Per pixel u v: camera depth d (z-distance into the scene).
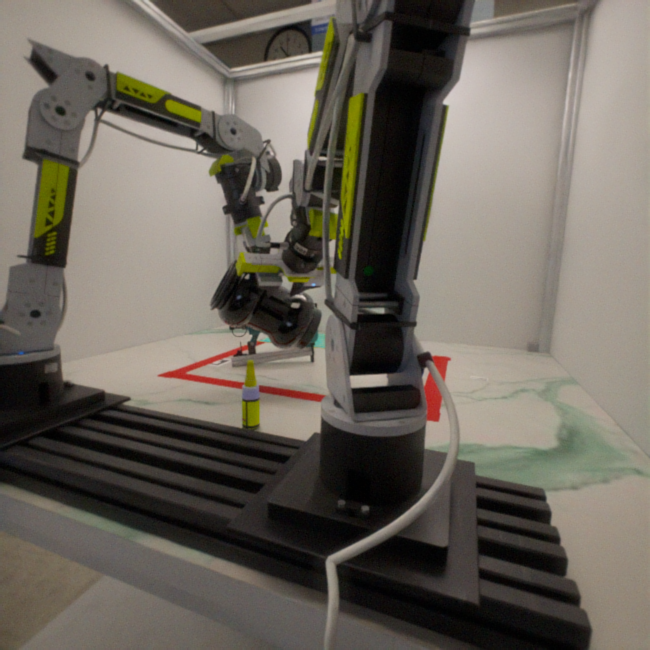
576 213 0.980
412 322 0.317
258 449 0.437
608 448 0.542
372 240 0.332
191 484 0.362
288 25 2.112
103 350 1.024
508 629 0.249
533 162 1.121
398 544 0.271
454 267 1.240
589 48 0.985
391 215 0.327
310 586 0.294
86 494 0.382
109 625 0.925
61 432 0.468
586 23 1.009
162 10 2.009
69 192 0.497
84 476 0.373
